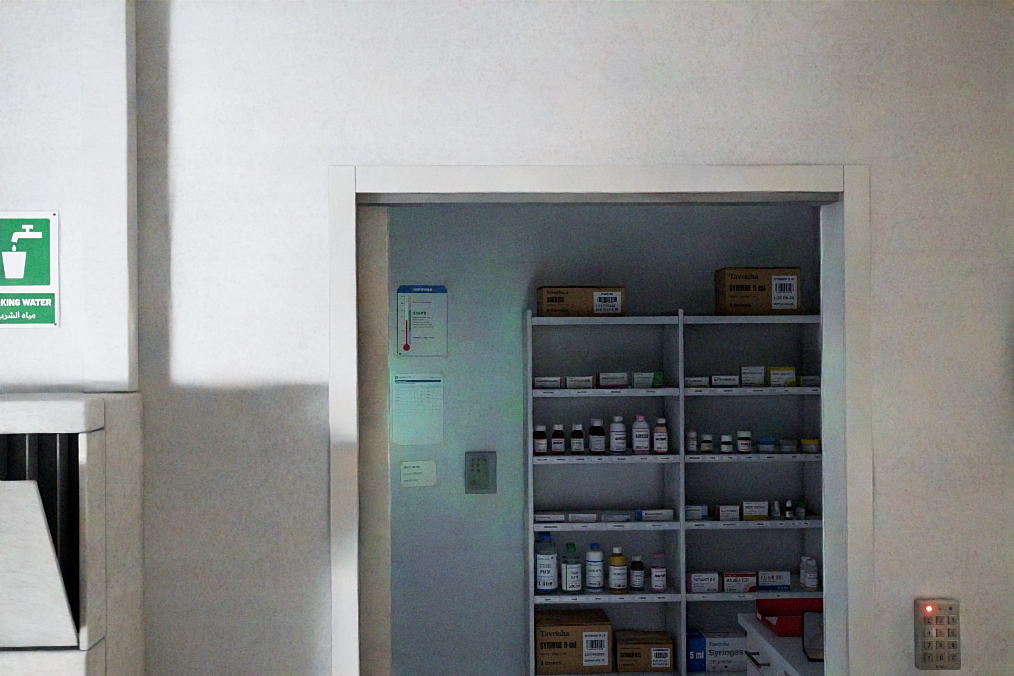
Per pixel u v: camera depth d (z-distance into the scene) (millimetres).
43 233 1960
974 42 2028
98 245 1905
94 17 1906
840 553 2044
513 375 4595
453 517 4583
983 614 2024
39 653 1664
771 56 2014
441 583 4580
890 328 2020
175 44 1973
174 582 1969
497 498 4591
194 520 1970
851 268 2008
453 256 4588
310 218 1981
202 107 1974
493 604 4588
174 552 1969
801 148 2015
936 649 1996
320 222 1981
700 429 4614
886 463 2019
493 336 4593
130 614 1874
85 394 1864
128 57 1920
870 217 2019
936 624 1994
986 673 2024
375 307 2024
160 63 1972
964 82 2027
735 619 4616
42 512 1533
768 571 4332
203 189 1974
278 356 1977
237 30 1977
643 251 4618
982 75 2028
